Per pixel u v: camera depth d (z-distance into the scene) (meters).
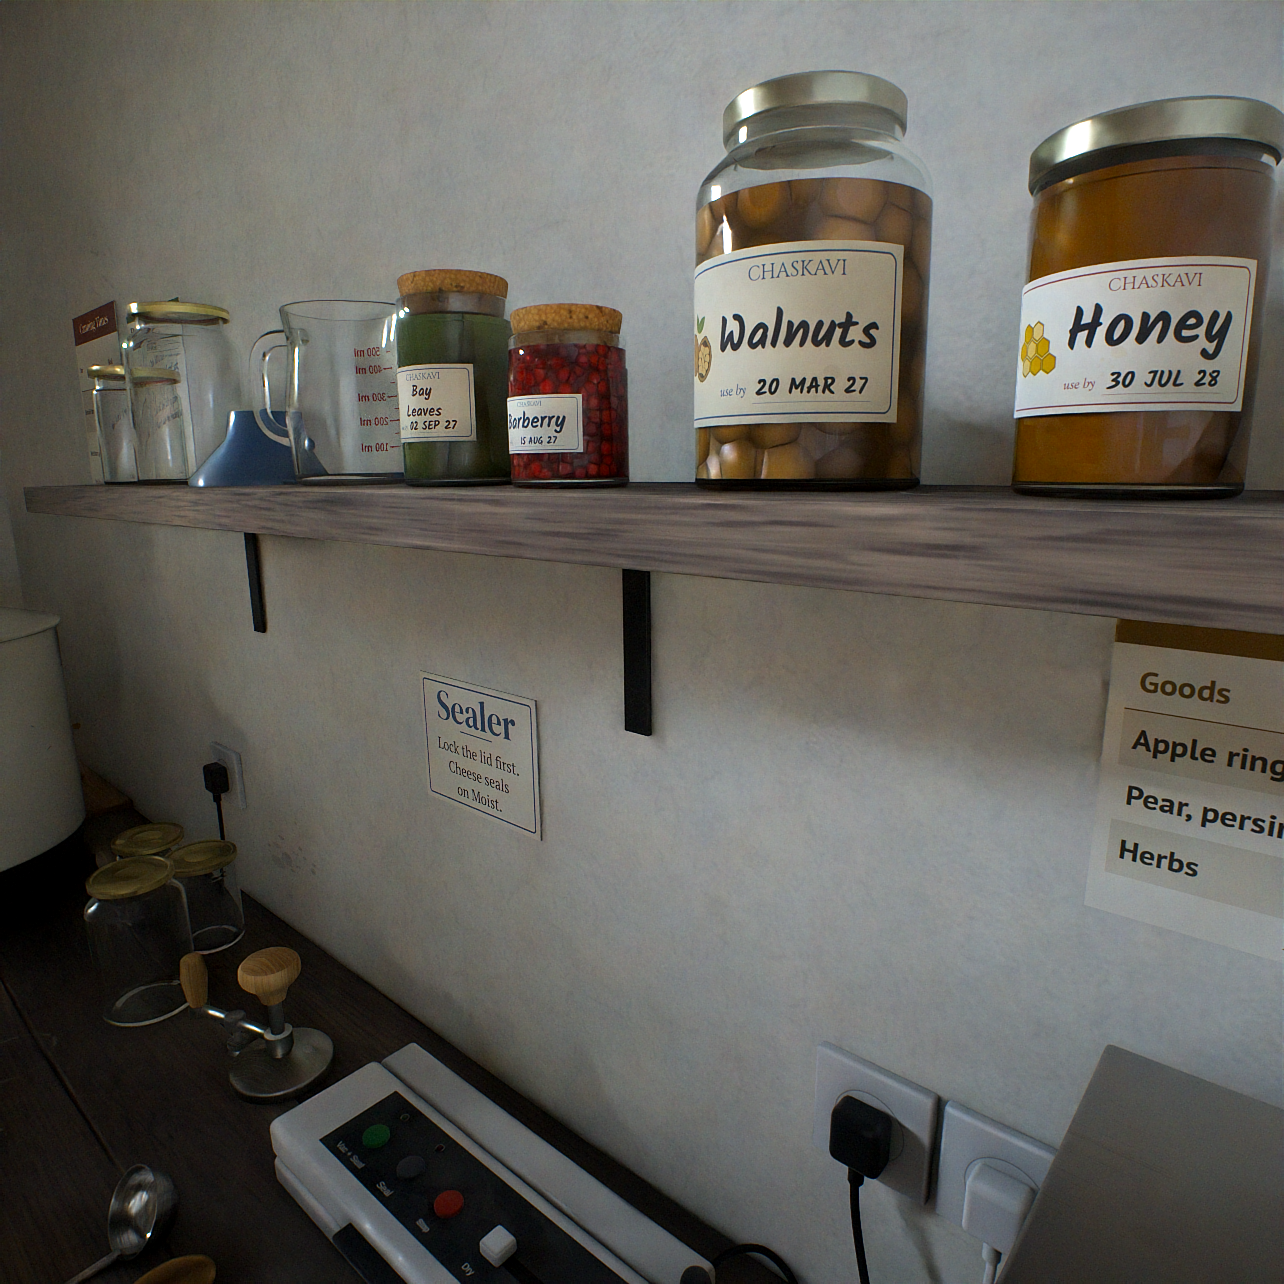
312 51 0.777
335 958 1.069
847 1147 0.529
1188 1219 0.297
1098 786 0.423
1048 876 0.452
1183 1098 0.357
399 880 0.923
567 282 0.612
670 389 0.566
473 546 0.383
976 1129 0.493
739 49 0.490
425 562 0.788
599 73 0.561
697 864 0.622
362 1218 0.603
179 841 1.125
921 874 0.502
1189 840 0.399
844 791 0.528
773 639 0.545
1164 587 0.204
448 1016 0.903
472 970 0.854
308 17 0.773
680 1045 0.667
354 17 0.727
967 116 0.414
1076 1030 0.454
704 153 0.518
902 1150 0.530
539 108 0.601
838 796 0.532
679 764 0.617
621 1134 0.737
